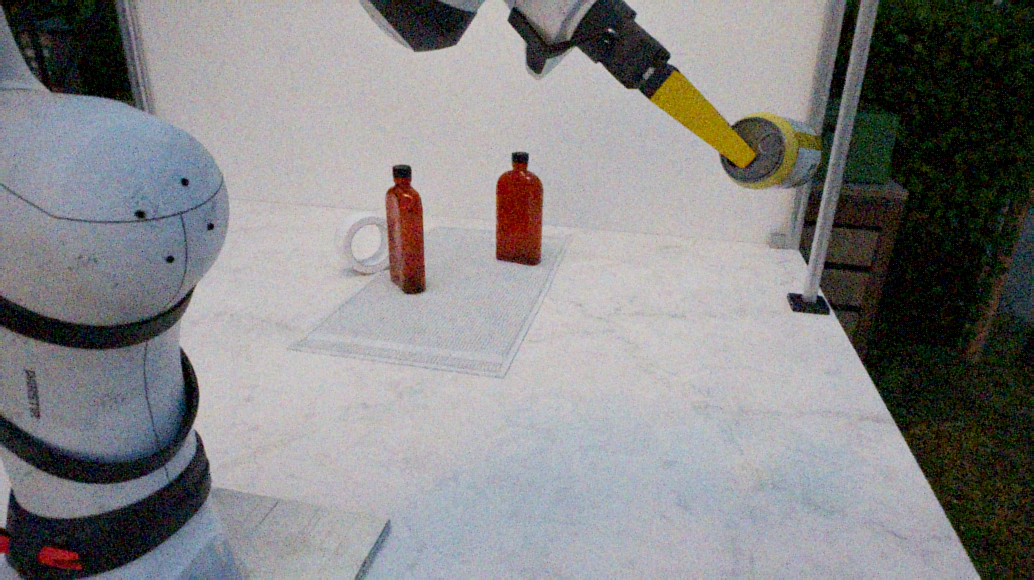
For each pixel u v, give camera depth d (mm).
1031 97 1906
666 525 606
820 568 560
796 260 1321
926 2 1940
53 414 358
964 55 1919
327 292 1107
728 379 863
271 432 728
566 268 1245
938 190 2126
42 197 278
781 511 626
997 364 2537
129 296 311
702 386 845
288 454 692
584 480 664
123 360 360
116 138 290
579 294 1125
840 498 645
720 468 687
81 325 323
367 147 1534
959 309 2268
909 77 2040
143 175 294
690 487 657
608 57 531
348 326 979
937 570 559
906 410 2218
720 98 1327
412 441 719
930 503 640
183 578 428
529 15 560
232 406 774
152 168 298
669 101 510
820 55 1232
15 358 333
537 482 660
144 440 396
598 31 552
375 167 1549
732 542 587
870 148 1566
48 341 325
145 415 392
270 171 1614
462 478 663
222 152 1622
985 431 2106
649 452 711
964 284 2230
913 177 2098
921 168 2118
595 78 1365
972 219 2154
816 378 871
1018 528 1686
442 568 552
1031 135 1990
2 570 399
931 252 2220
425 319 1009
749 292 1153
